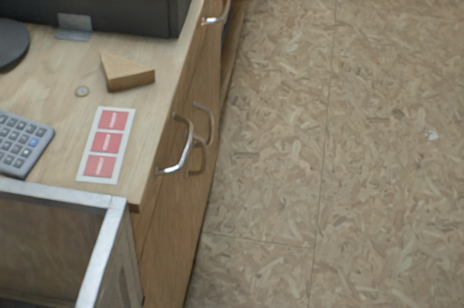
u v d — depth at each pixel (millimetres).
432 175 2125
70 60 1099
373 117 2288
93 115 1018
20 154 942
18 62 1094
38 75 1074
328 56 2490
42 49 1116
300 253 1918
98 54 1111
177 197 1354
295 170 2122
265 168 2123
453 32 2621
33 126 977
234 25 2438
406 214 2020
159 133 998
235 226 1974
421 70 2459
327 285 1851
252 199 2041
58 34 1139
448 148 2204
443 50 2543
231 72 2413
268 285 1846
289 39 2547
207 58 1500
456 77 2442
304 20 2629
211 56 1564
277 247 1930
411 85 2402
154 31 1129
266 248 1927
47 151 967
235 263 1890
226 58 2315
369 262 1904
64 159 959
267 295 1825
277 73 2417
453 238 1965
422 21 2659
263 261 1897
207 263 1887
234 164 2130
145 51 1119
